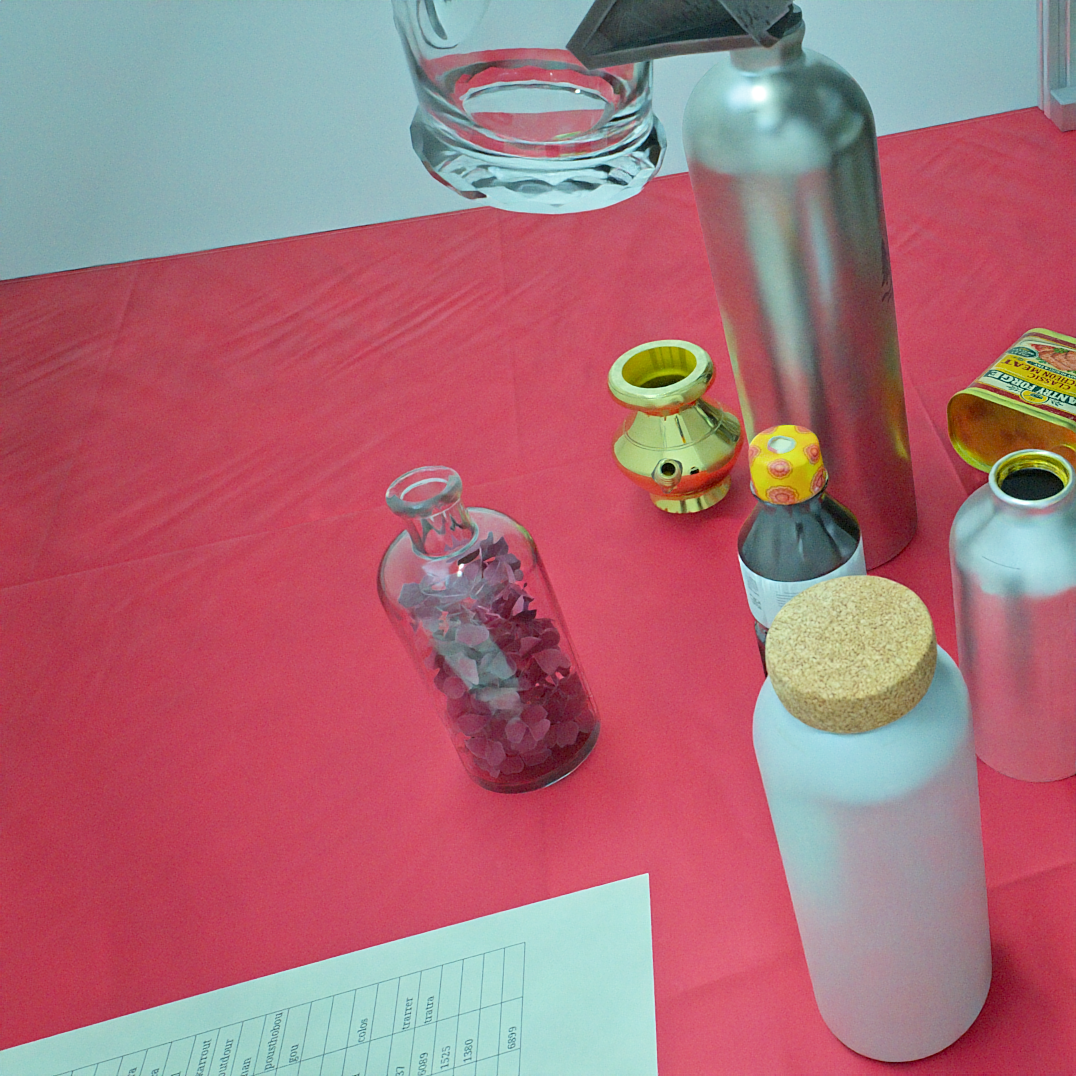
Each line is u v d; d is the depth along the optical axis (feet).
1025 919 1.792
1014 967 1.740
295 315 3.115
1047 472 1.797
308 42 3.149
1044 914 1.796
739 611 2.279
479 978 1.779
